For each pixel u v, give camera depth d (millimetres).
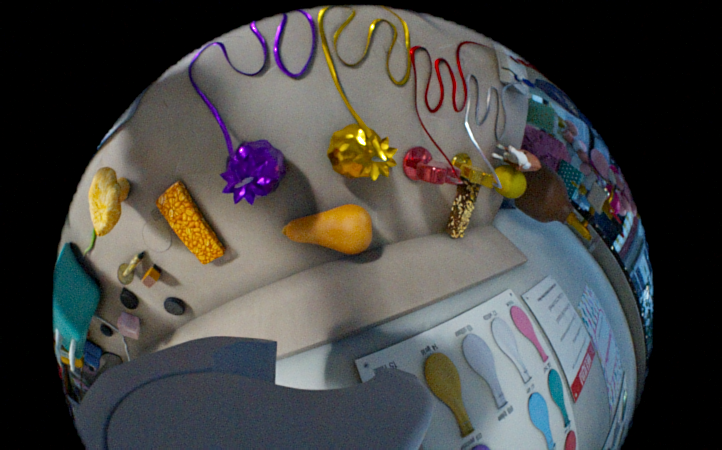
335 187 184
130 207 61
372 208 227
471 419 151
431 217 270
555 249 304
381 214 240
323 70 55
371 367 203
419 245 291
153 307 185
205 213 140
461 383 176
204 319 256
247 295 271
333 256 283
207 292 232
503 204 410
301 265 274
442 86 71
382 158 102
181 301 213
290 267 268
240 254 210
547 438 94
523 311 207
